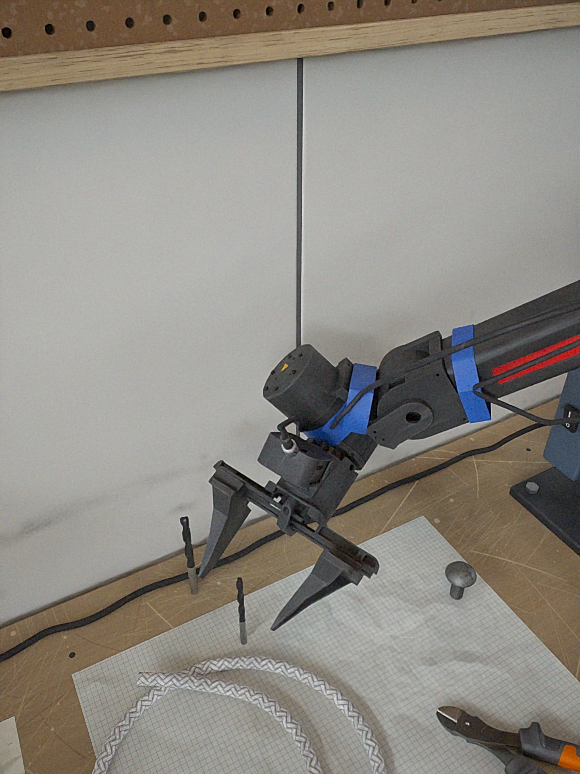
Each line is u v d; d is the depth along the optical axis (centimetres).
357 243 64.8
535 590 70.7
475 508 80.1
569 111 69.4
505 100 64.4
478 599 69.7
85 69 42.4
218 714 60.1
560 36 63.5
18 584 66.8
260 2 45.9
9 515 61.8
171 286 57.3
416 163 63.2
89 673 63.3
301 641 65.9
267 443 51.3
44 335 54.0
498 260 76.4
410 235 67.7
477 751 57.4
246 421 70.4
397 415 54.6
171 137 50.5
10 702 61.1
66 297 53.2
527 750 55.9
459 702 60.9
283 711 59.1
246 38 46.3
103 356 57.7
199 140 51.7
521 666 63.7
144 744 58.0
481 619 67.8
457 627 67.1
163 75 47.8
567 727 59.0
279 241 60.3
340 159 58.8
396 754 57.2
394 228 66.1
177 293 58.0
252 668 63.1
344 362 58.6
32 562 66.2
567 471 76.7
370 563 55.8
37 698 61.4
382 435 56.1
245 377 67.1
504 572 72.6
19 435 57.8
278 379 58.1
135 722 59.5
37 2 39.6
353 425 55.9
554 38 63.3
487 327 53.8
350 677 62.9
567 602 69.5
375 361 75.3
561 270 83.3
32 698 61.4
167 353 60.8
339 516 79.2
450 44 58.1
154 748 57.7
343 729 59.0
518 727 59.0
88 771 56.3
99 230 51.6
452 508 80.2
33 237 49.4
